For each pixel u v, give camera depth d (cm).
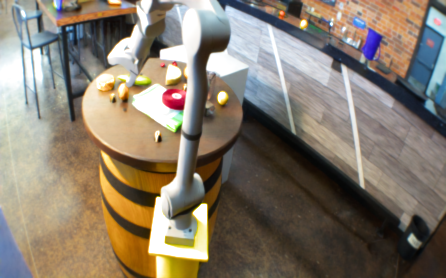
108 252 146.3
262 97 283.8
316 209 208.2
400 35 355.2
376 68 176.1
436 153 155.0
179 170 57.3
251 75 287.0
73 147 206.9
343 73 206.0
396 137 181.7
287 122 267.4
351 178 225.1
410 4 324.5
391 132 184.5
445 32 585.7
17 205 149.3
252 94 293.3
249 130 280.3
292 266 163.5
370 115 196.5
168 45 388.1
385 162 194.4
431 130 155.3
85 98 89.1
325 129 235.1
